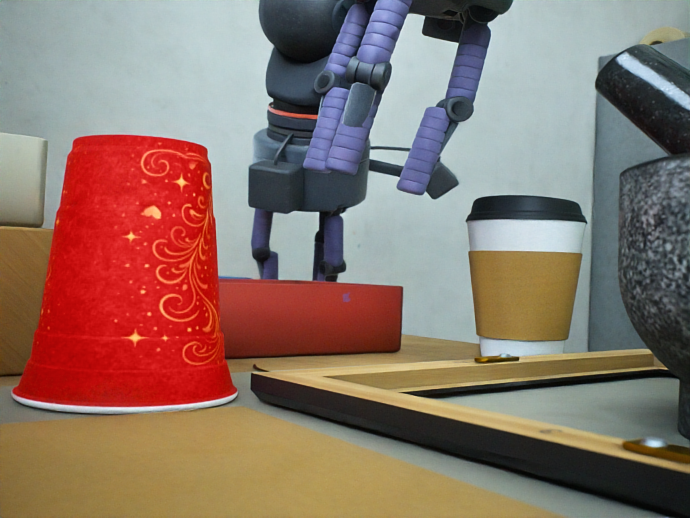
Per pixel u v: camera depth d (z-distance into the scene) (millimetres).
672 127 272
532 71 1391
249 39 1058
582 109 1473
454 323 1281
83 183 278
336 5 495
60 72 913
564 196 1443
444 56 1267
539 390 347
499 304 437
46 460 191
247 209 1057
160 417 249
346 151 339
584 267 1477
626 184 255
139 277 270
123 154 275
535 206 430
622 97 285
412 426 225
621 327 1422
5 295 340
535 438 192
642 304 243
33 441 210
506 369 349
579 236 441
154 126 980
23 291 344
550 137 1420
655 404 319
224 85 1037
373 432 246
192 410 262
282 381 276
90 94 933
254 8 1063
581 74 1471
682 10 1669
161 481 176
